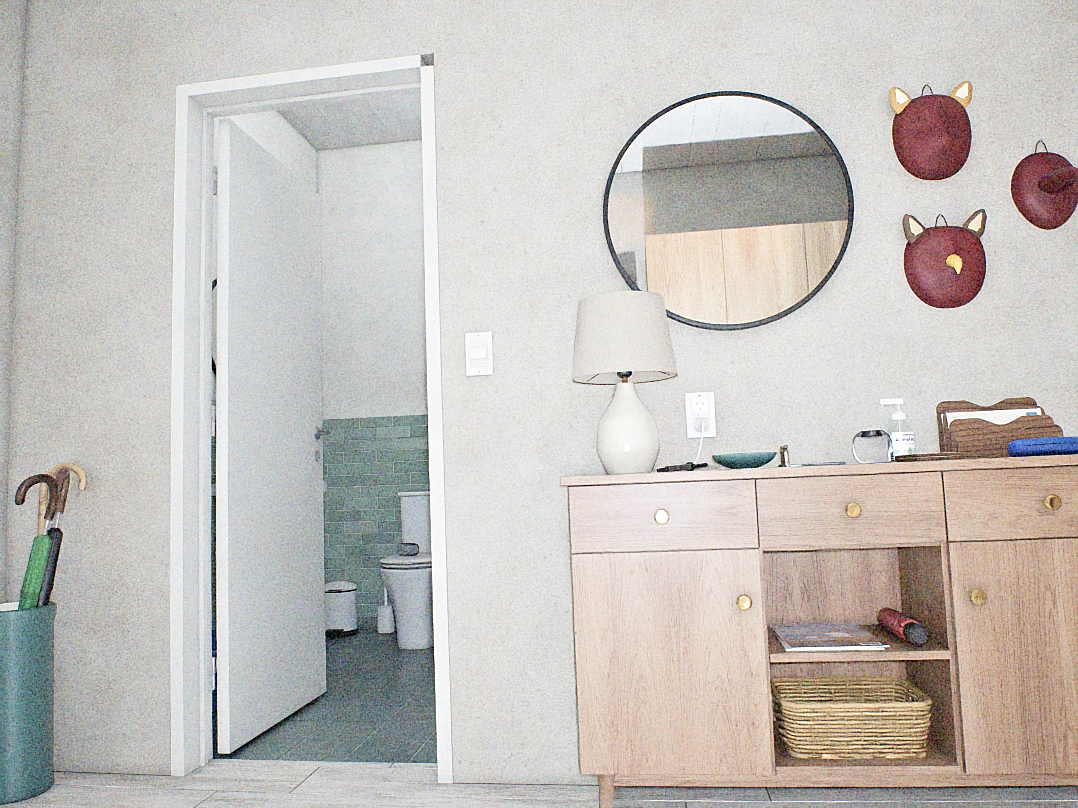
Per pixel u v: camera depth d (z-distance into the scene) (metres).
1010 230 2.028
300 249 3.061
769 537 1.707
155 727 2.232
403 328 4.706
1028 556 1.627
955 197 2.056
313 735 2.557
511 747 2.084
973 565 1.641
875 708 1.683
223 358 2.482
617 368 1.835
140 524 2.299
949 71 2.089
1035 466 1.633
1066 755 1.580
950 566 1.650
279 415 2.813
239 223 2.594
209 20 2.429
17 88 2.485
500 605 2.125
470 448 2.178
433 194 2.263
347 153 4.869
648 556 1.740
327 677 3.366
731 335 2.106
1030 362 1.990
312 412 3.096
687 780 1.739
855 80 2.123
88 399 2.362
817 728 1.699
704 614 1.711
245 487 2.546
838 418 2.046
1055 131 2.035
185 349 2.338
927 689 1.794
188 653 2.266
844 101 2.122
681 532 1.735
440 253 2.245
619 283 2.163
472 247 2.233
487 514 2.154
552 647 2.094
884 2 2.132
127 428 2.334
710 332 2.115
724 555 1.717
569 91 2.237
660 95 2.197
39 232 2.444
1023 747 1.593
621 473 1.888
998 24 2.082
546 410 2.158
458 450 2.183
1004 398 1.991
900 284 2.055
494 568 2.137
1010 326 2.006
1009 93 2.061
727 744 1.678
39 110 2.488
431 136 2.282
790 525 1.703
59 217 2.438
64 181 2.449
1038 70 2.056
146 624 2.266
